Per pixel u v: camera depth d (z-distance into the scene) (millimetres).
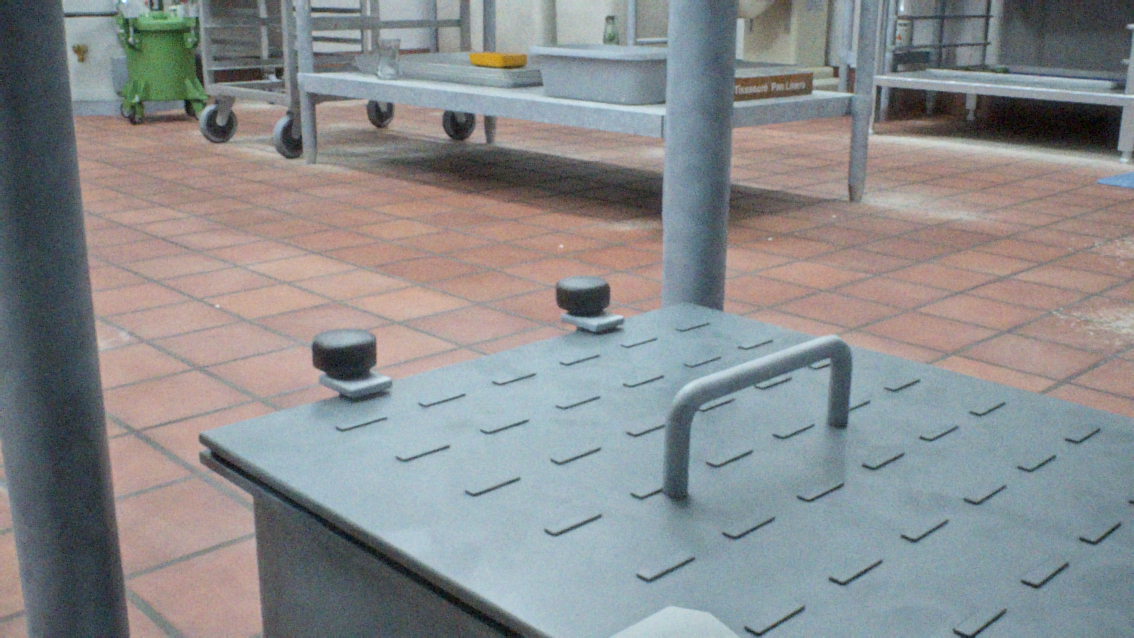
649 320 677
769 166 3303
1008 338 1711
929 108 4675
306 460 476
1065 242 2361
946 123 4390
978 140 3915
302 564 482
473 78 2874
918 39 4772
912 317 1816
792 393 559
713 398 448
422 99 2819
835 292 1959
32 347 444
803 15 4822
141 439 1307
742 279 2039
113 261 2131
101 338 1674
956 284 2019
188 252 2206
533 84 2848
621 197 2805
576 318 657
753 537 413
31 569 472
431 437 501
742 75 2585
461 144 3691
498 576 384
